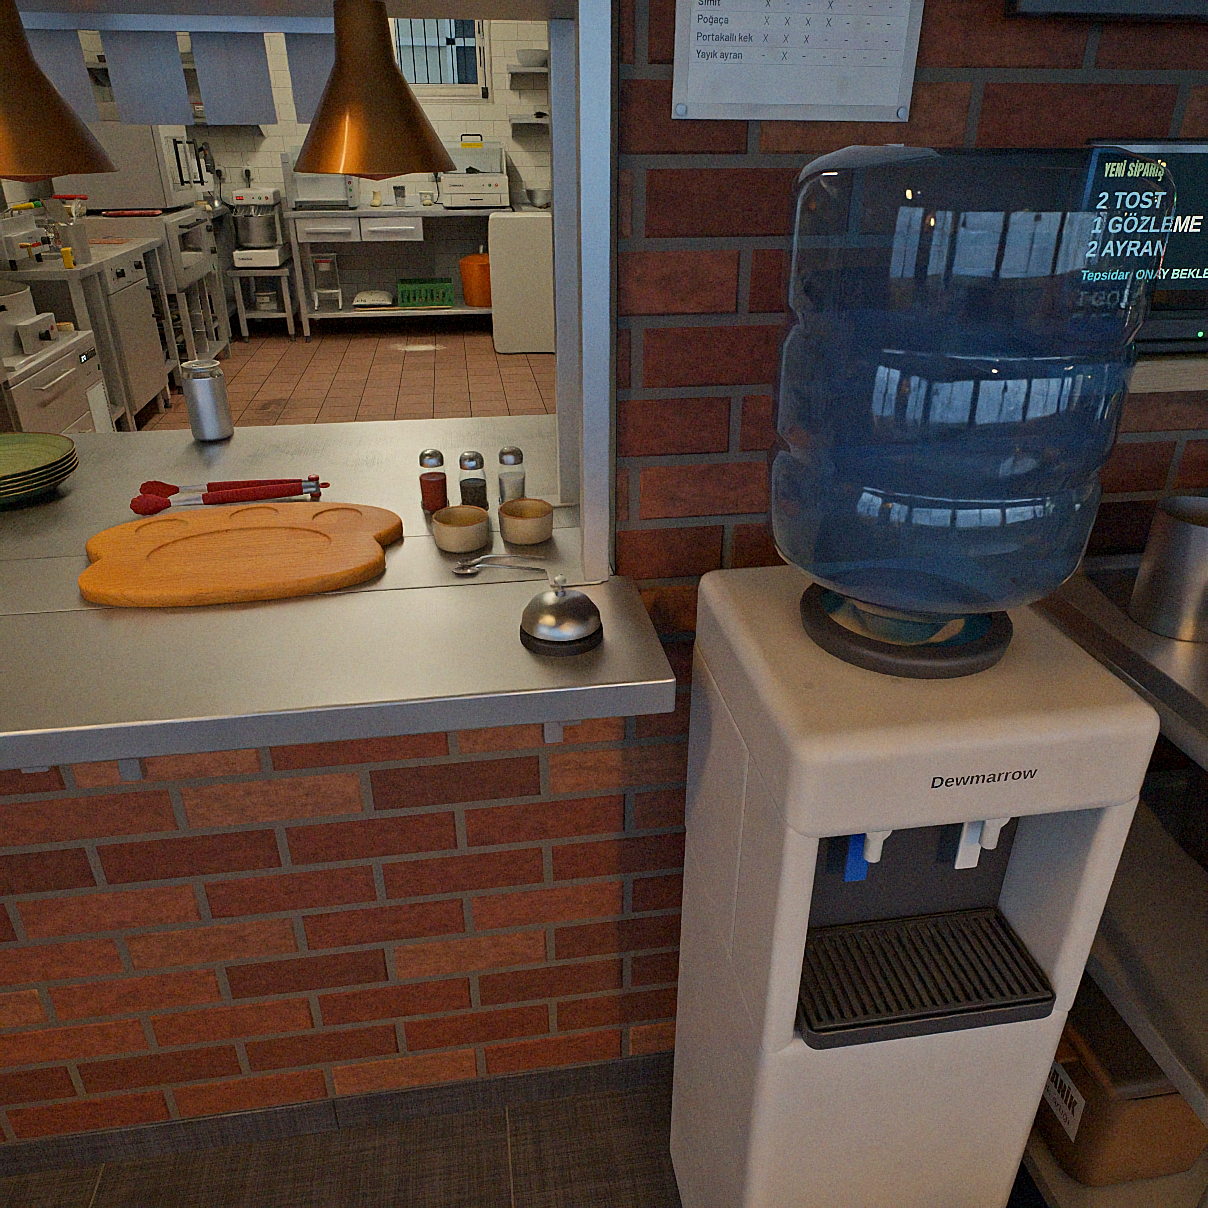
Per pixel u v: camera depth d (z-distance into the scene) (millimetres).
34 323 3554
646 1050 1480
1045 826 871
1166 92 952
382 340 6829
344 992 1329
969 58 908
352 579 1070
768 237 956
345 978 1315
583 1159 1410
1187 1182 1182
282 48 6503
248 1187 1372
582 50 842
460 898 1285
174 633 972
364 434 1604
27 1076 1305
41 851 1148
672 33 859
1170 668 951
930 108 923
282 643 954
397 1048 1394
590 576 1078
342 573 1061
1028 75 926
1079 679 780
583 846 1276
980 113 934
